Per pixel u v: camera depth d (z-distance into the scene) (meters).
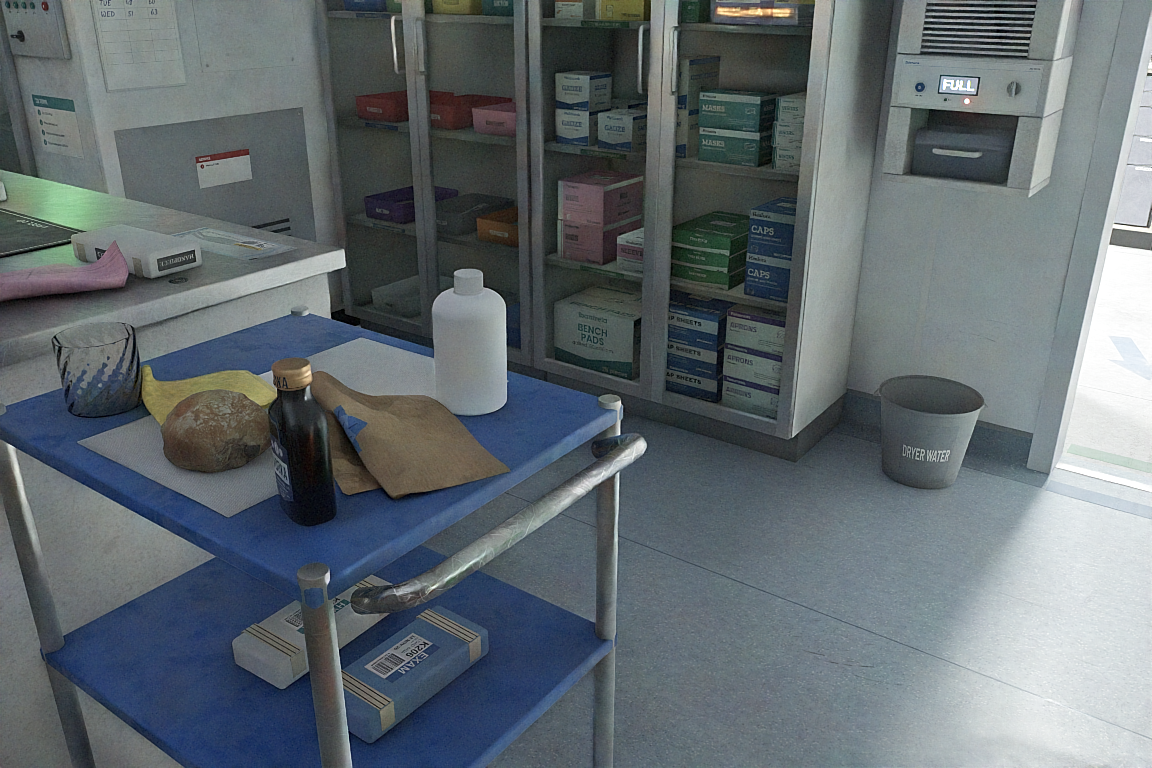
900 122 2.397
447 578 0.760
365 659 1.079
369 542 0.802
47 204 1.738
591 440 2.881
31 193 1.824
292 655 1.084
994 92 2.250
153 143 2.924
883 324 2.837
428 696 1.066
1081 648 1.996
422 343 3.533
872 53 2.497
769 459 2.771
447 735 1.022
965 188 2.355
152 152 2.928
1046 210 2.481
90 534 1.243
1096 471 2.710
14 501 1.066
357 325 3.819
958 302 2.687
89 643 1.161
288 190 3.364
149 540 1.317
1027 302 2.579
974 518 2.473
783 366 2.595
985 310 2.651
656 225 2.694
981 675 1.918
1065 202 2.449
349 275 3.557
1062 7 2.116
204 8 2.957
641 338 2.847
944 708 1.831
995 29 2.238
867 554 2.318
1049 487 2.623
